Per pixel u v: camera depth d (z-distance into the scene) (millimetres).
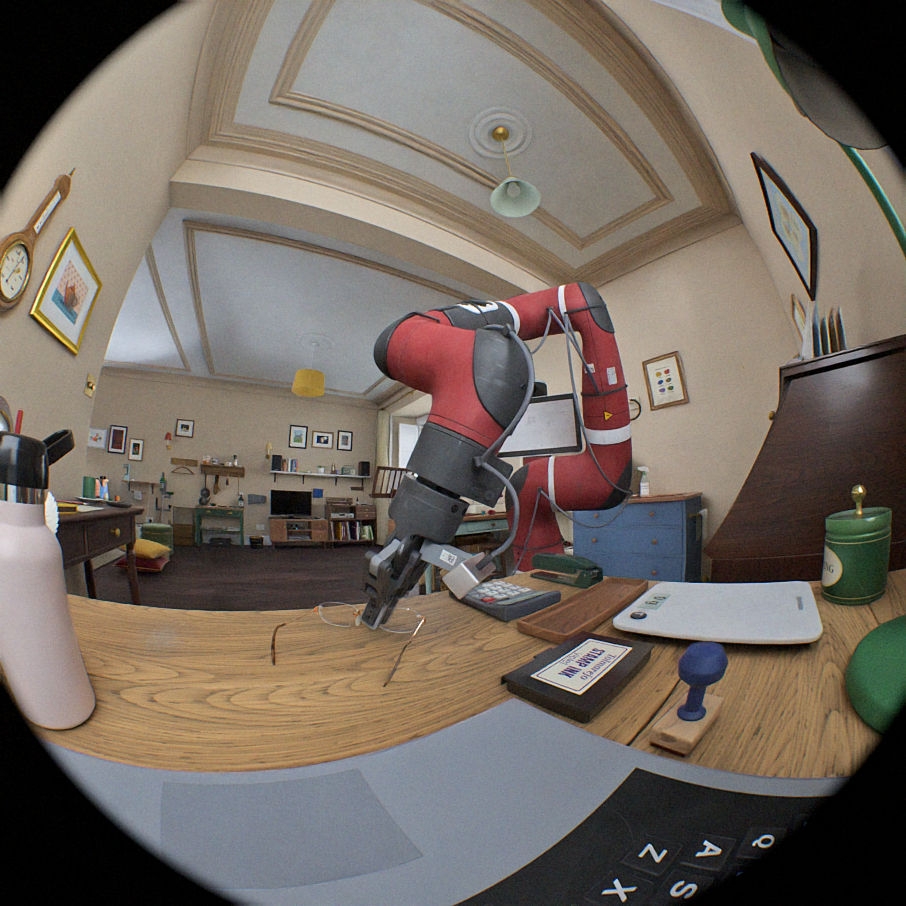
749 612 200
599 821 55
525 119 1127
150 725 76
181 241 1607
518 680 192
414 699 186
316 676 203
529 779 90
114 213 554
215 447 4505
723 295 1626
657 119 939
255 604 2005
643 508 1687
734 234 1473
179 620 234
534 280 2455
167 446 3880
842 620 116
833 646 97
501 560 3252
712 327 1719
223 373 4281
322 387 3576
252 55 516
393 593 307
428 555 311
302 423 5523
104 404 3235
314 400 5706
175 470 4008
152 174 680
